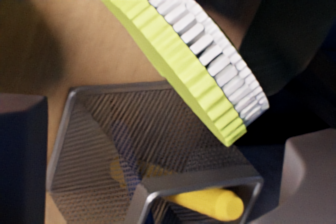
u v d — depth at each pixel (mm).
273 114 1905
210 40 319
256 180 471
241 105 331
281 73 1016
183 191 443
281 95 1884
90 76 500
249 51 962
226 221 505
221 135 340
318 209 82
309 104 1063
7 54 459
